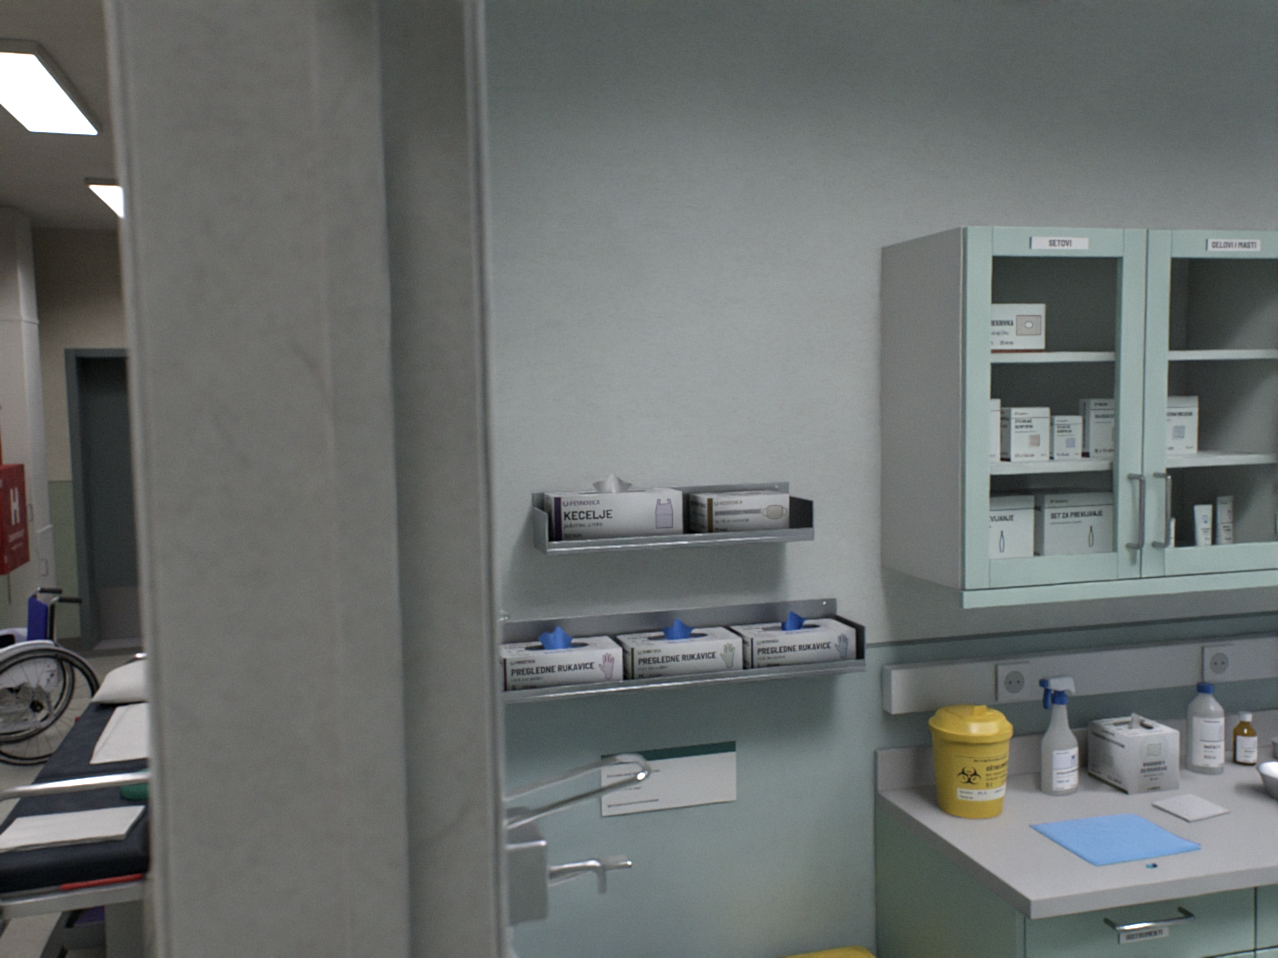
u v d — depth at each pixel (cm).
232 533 52.0
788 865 248.2
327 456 52.9
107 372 836.4
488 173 219.9
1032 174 252.7
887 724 252.5
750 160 234.4
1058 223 255.4
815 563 244.9
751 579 241.1
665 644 222.8
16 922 396.1
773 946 248.5
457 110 53.5
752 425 238.7
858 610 248.6
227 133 50.8
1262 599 278.2
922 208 245.9
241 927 53.4
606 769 234.7
